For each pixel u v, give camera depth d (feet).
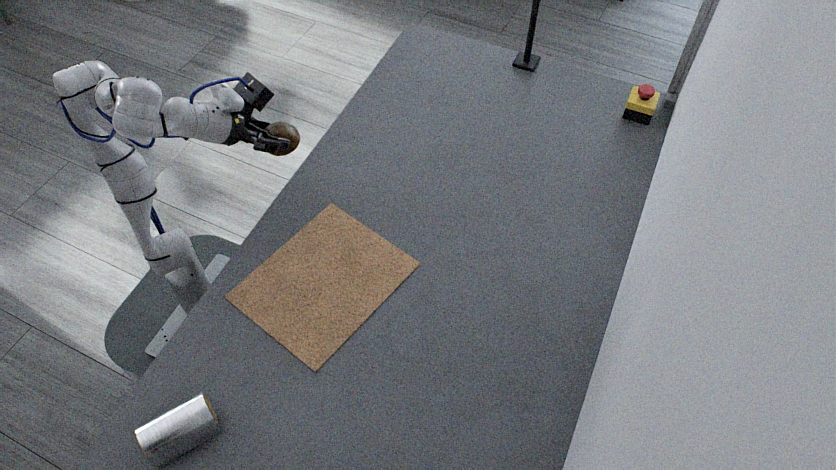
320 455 3.592
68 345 6.642
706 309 1.479
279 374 3.880
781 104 1.464
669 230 2.685
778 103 1.499
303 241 4.460
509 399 3.791
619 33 9.795
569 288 4.248
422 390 3.823
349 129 5.126
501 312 4.140
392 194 4.725
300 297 4.192
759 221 1.290
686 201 2.484
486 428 3.686
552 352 3.972
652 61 9.401
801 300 0.905
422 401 3.782
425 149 4.998
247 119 4.080
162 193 7.870
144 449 3.415
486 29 9.843
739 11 3.000
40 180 7.993
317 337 4.020
